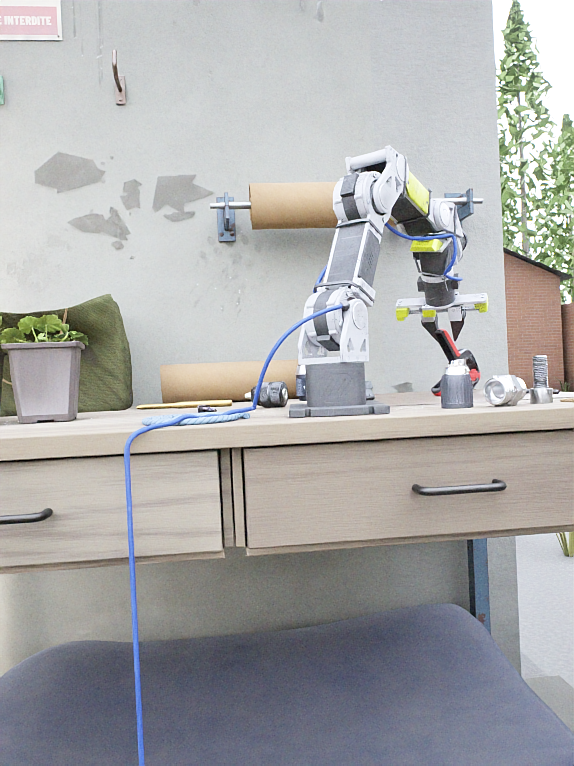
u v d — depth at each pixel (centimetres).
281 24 153.0
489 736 102.5
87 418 106.4
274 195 139.6
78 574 148.7
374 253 96.8
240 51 152.0
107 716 115.6
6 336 97.8
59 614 148.3
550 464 82.9
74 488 76.7
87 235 148.5
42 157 147.4
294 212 140.5
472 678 117.5
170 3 150.3
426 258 117.3
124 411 124.5
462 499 81.7
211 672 124.4
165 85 150.2
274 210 139.9
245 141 152.2
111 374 129.1
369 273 95.6
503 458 82.3
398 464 80.8
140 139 149.7
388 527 80.7
